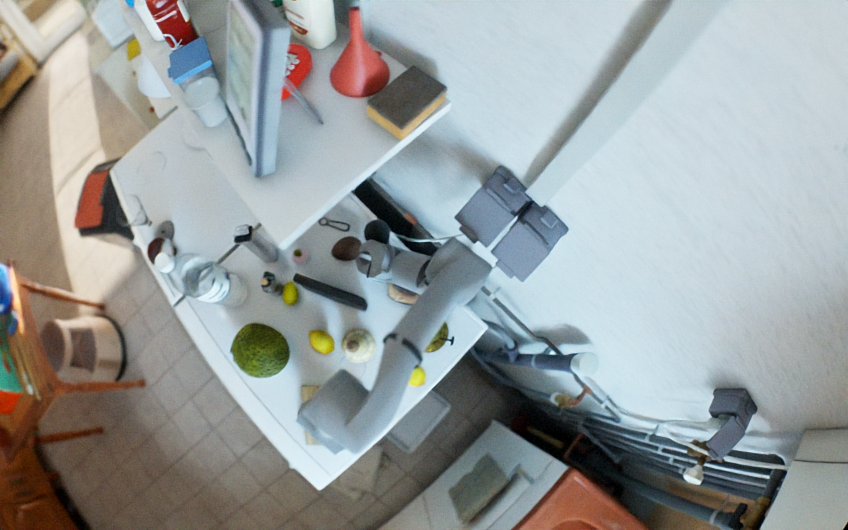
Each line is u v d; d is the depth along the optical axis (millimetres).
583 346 640
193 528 1064
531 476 792
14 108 1998
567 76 281
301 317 761
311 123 400
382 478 1299
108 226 1200
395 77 434
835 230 117
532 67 306
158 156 895
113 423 1218
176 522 1058
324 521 1187
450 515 899
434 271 413
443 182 641
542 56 287
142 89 640
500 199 444
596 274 451
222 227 827
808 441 162
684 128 214
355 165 382
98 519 924
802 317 172
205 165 891
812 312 158
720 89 166
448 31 355
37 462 849
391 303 788
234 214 842
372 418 276
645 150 263
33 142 1839
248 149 333
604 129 272
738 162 185
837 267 122
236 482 1217
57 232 1581
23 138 1852
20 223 1561
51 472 921
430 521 943
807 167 127
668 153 243
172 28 363
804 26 81
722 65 154
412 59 444
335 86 415
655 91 217
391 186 880
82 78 2117
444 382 1491
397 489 1281
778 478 186
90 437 1147
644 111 239
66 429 1121
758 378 256
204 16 484
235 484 1212
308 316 763
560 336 701
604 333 537
